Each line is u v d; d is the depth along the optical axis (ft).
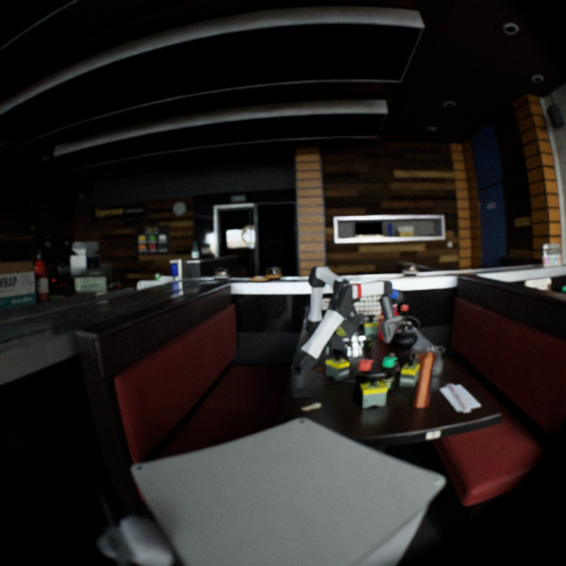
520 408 3.204
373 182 16.448
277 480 1.598
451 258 15.562
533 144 8.282
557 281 5.962
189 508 1.296
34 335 2.675
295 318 7.415
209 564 0.854
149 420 3.323
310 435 2.141
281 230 17.806
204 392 5.321
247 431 4.365
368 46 6.270
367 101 10.407
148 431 3.250
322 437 2.094
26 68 6.044
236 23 5.827
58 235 22.114
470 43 6.249
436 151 15.710
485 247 13.602
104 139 12.411
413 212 16.025
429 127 13.671
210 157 19.883
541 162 7.975
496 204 12.182
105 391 2.799
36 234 19.640
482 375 4.866
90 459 2.735
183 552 0.922
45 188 20.569
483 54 6.572
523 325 3.511
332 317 4.128
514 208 10.533
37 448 2.013
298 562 0.867
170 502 1.331
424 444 4.590
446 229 15.633
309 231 16.748
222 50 6.651
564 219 7.729
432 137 15.090
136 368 3.315
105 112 9.428
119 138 12.252
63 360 2.729
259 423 4.615
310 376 4.398
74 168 19.237
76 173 20.638
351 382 4.040
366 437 2.632
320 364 4.864
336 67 7.457
